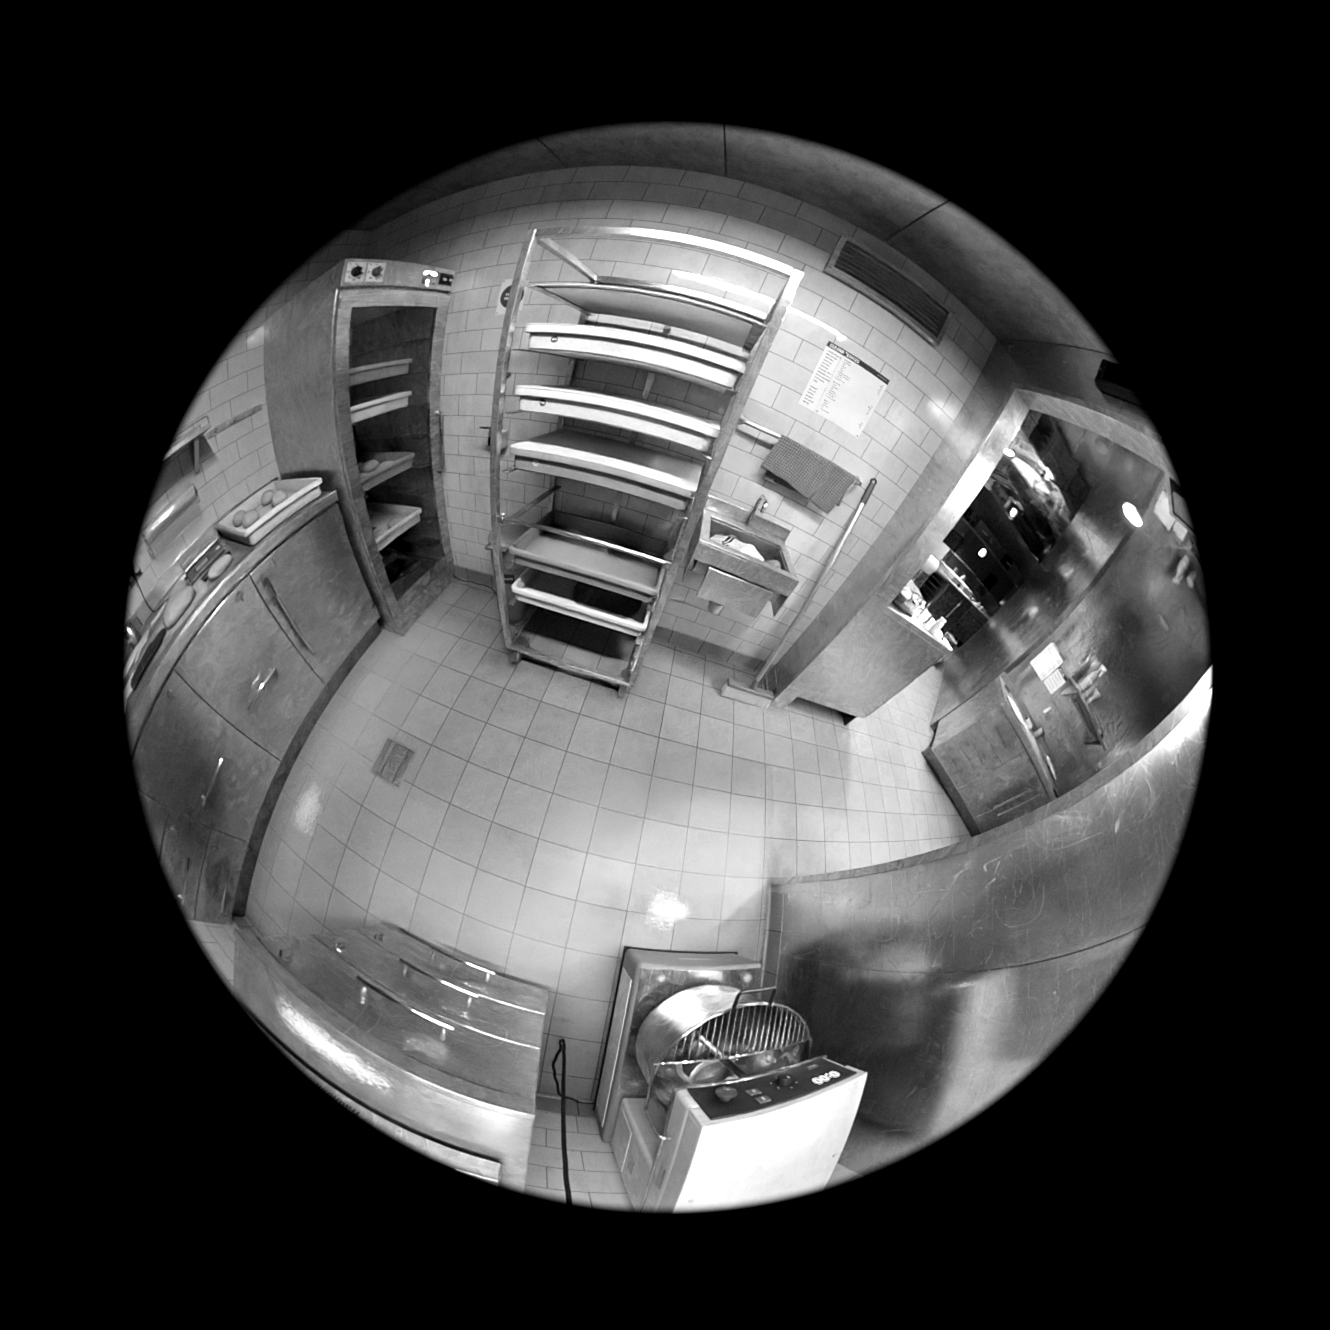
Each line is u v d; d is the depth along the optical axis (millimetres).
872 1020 325
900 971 376
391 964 294
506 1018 322
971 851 399
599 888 936
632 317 558
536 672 1433
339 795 717
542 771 1155
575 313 577
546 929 776
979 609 3732
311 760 714
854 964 518
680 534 1257
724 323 438
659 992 545
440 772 988
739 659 1861
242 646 338
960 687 2241
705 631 1734
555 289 330
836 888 768
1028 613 1627
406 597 1210
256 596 370
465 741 1107
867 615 1163
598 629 1731
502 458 1063
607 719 1402
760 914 1002
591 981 689
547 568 1027
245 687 364
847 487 913
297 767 654
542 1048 440
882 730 1976
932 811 1616
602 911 882
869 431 775
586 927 825
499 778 1073
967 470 576
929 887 461
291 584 527
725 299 497
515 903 800
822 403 750
